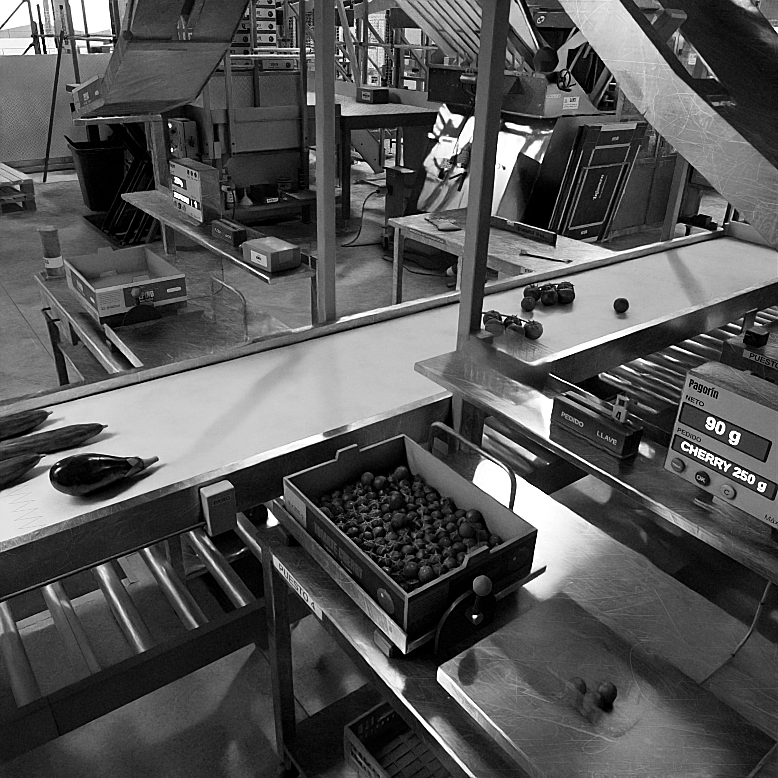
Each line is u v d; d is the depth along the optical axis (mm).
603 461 1182
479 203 1451
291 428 1596
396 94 7099
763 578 2491
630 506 2861
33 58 8672
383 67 8587
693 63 5676
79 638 1534
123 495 1351
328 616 1227
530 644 1092
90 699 1410
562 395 1284
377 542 1303
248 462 1414
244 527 1900
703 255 2985
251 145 5645
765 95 918
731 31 971
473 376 1458
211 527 1359
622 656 1075
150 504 1295
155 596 2331
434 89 5641
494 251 3284
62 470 1281
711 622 1232
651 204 6082
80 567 1255
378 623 1162
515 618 1231
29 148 9049
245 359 1915
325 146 1871
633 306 2385
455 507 1439
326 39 1752
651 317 2297
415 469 1524
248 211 5880
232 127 5428
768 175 676
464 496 1404
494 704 991
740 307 2484
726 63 912
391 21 6619
